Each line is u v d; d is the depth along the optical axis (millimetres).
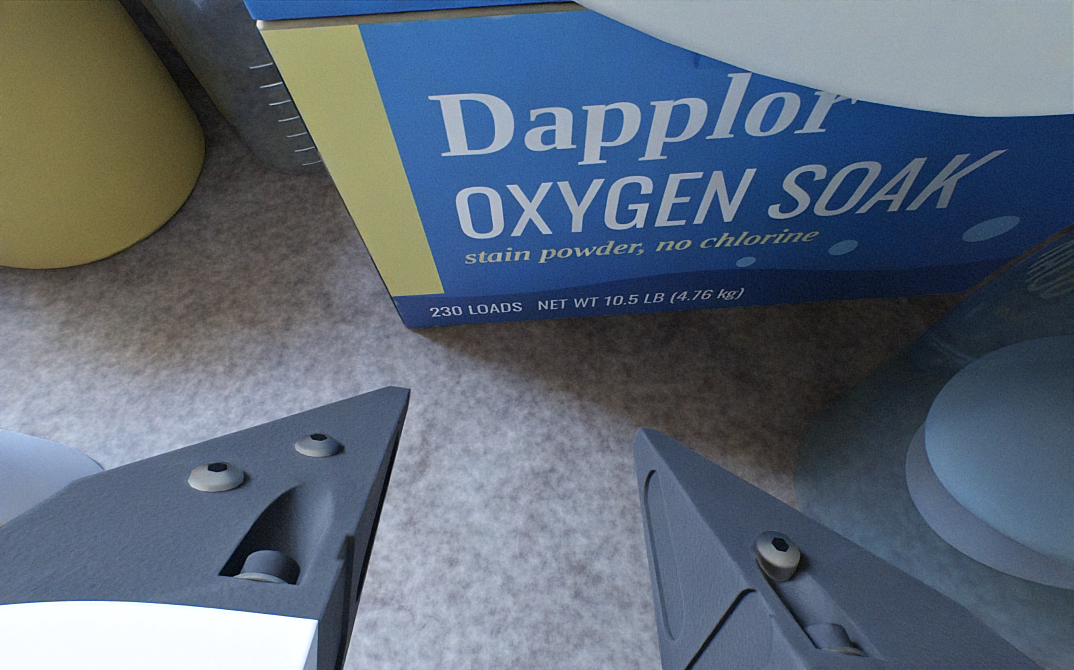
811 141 182
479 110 163
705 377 269
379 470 80
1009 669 68
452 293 255
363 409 99
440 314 272
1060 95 65
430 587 233
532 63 150
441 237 217
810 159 190
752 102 166
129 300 296
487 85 156
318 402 269
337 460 80
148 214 302
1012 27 59
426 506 247
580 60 150
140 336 287
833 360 271
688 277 255
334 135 169
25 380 278
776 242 233
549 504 246
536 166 185
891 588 77
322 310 290
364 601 232
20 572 51
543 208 204
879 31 61
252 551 62
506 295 259
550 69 152
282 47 142
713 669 76
